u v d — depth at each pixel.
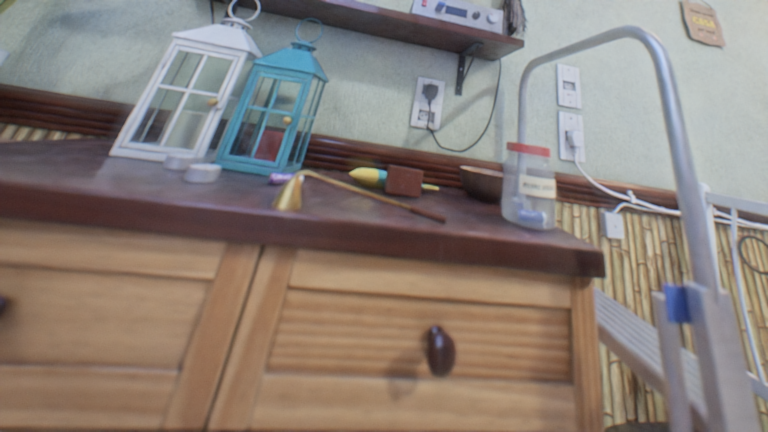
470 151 0.725
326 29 0.760
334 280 0.318
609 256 0.702
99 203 0.285
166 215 0.292
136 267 0.287
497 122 0.769
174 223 0.291
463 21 0.674
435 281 0.338
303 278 0.312
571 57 0.901
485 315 0.341
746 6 1.193
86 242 0.286
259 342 0.287
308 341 0.300
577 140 0.767
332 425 0.277
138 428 0.255
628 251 0.716
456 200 0.531
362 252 0.317
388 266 0.333
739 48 1.088
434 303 0.335
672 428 0.274
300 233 0.311
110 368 0.261
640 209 0.754
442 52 0.810
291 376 0.284
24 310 0.266
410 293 0.328
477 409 0.304
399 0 0.841
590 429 0.318
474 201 0.549
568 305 0.359
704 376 0.277
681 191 0.341
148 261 0.291
